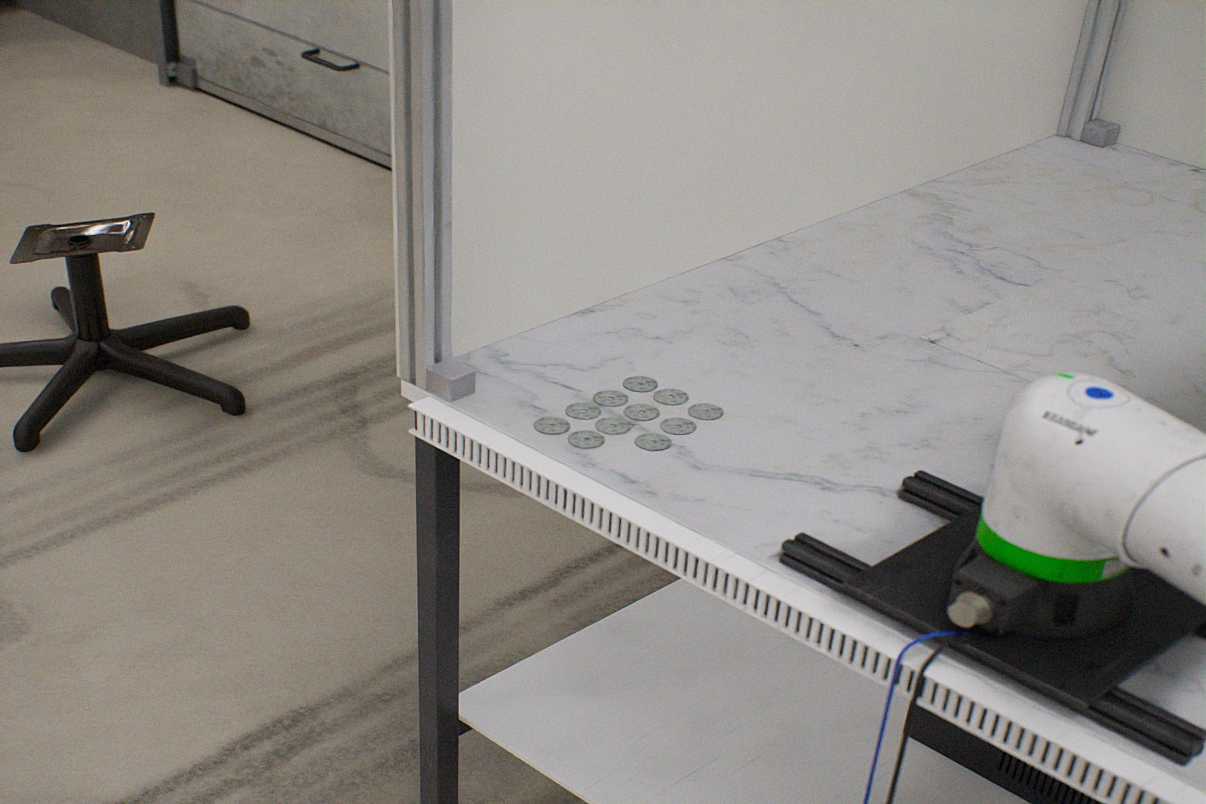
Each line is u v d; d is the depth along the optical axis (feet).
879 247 7.758
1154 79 8.690
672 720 7.740
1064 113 8.968
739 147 7.273
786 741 7.648
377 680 8.963
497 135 6.262
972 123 8.440
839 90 7.553
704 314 7.122
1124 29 8.680
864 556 5.669
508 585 9.720
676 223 7.243
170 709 8.704
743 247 7.659
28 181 14.285
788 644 8.246
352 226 13.774
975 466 6.180
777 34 7.064
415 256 6.153
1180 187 8.504
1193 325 7.197
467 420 6.334
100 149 14.933
